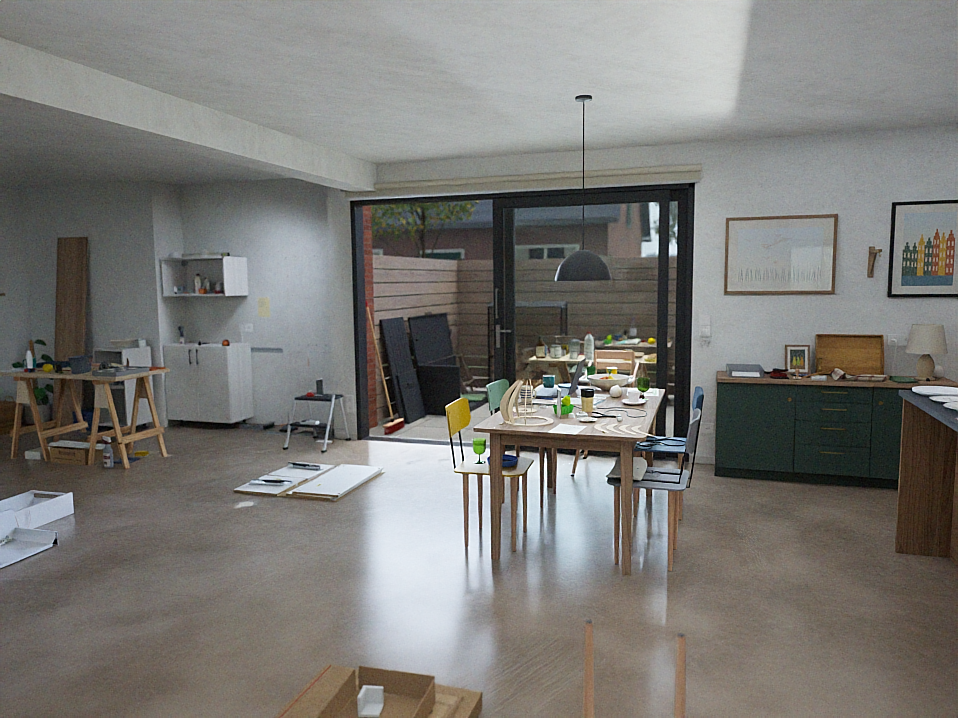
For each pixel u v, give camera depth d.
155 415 6.206
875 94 4.139
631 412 4.085
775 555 3.854
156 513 4.672
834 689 2.597
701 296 5.654
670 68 3.583
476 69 3.564
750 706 2.500
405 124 4.796
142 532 4.318
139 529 4.371
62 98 3.316
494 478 3.788
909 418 3.779
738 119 4.754
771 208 5.424
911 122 4.905
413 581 3.571
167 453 6.322
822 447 5.085
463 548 4.003
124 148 5.536
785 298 5.461
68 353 7.587
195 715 2.482
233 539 4.183
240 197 7.393
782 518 4.444
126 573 3.708
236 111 4.382
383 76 3.668
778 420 5.159
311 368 7.343
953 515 3.744
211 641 2.994
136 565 3.812
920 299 5.176
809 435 5.103
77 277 7.559
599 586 3.489
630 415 3.996
